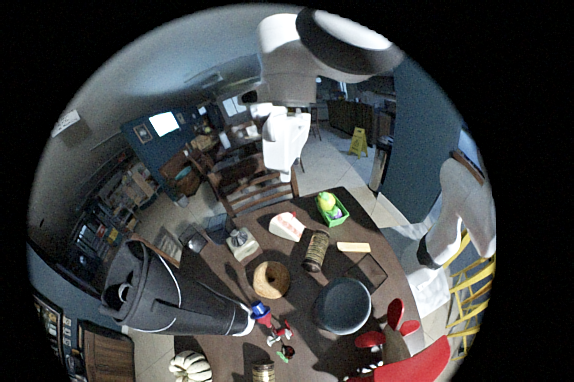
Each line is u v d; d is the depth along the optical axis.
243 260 0.395
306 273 0.345
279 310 0.311
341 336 0.227
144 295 0.096
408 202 0.758
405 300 0.197
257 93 0.126
